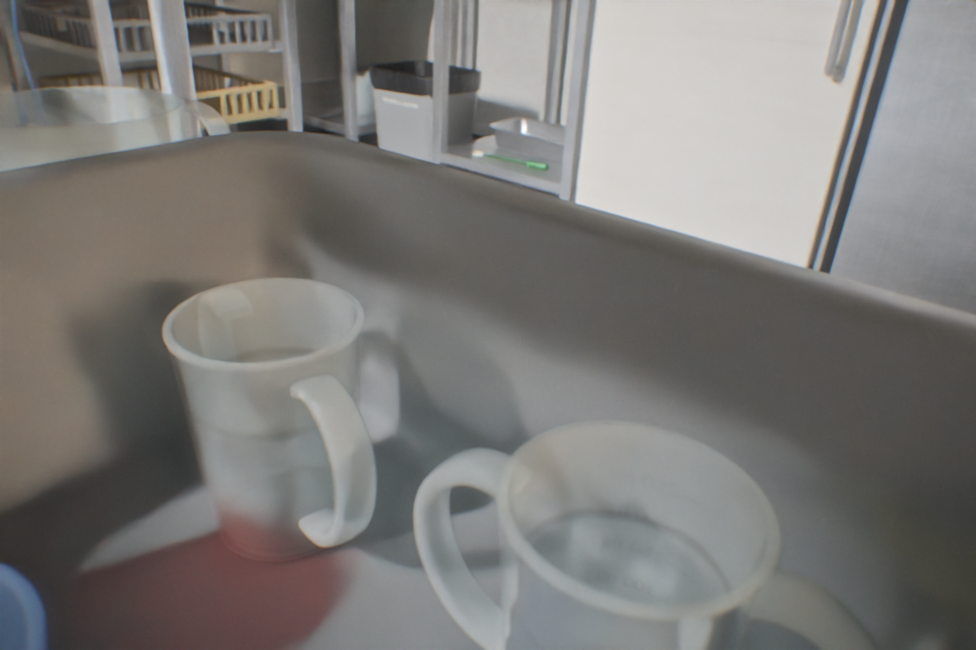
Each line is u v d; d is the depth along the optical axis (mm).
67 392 346
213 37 2059
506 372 337
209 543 322
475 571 314
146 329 369
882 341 235
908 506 239
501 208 321
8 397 326
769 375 258
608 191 1777
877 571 250
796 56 1407
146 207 356
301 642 279
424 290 359
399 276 368
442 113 2071
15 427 331
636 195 1731
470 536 332
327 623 287
